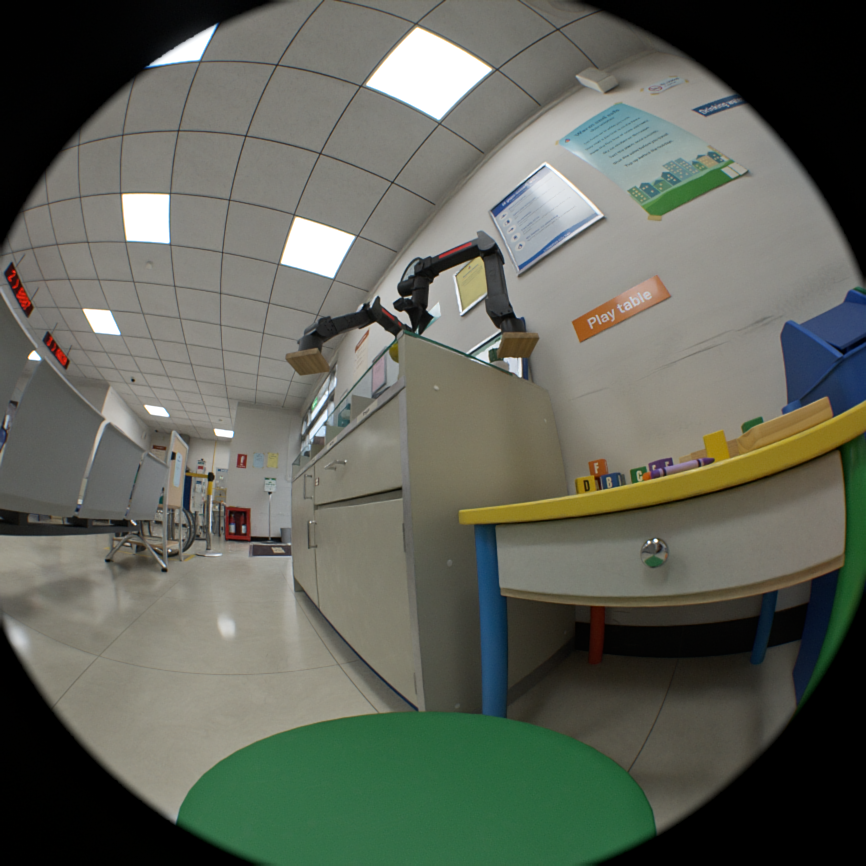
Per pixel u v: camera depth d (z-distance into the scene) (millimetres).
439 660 357
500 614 322
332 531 767
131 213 806
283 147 967
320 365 620
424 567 399
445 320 1389
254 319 2687
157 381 3385
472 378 601
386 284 2242
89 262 874
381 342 2097
